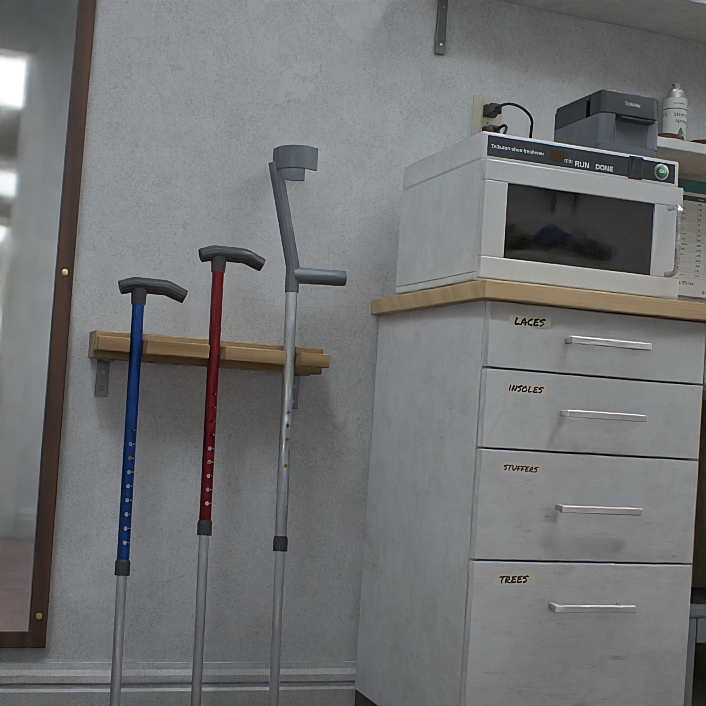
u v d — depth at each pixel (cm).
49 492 216.7
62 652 219.0
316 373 227.1
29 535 216.7
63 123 220.1
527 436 192.7
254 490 231.8
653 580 200.2
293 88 236.0
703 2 244.0
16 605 215.7
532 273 202.8
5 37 216.9
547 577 193.5
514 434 191.9
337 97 239.1
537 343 193.6
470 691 188.5
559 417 194.7
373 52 241.8
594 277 206.8
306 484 235.4
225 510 229.8
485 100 249.5
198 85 229.6
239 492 230.8
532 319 193.3
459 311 201.9
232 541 230.2
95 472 221.7
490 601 190.0
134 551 223.8
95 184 222.7
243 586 230.7
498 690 190.2
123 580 208.3
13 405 216.2
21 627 215.9
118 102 224.4
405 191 234.8
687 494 202.7
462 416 197.4
